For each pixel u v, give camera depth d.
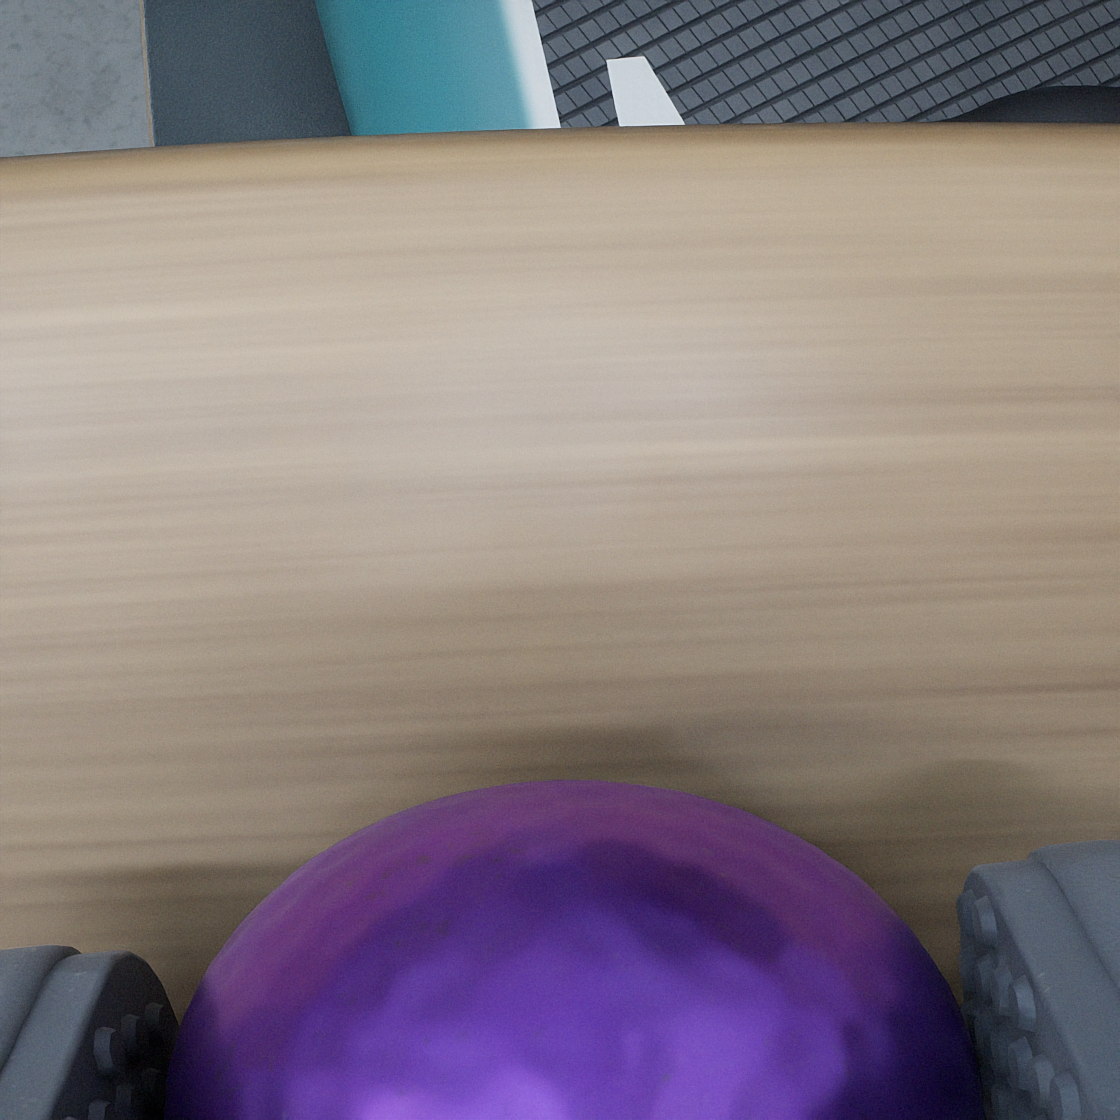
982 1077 0.098
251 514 0.107
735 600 0.111
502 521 0.108
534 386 0.106
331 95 0.607
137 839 0.114
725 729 0.113
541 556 0.109
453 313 0.104
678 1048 0.078
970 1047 0.091
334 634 0.110
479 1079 0.078
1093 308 0.106
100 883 0.114
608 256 0.104
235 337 0.104
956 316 0.106
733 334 0.105
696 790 0.115
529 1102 0.077
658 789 0.095
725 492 0.108
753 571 0.110
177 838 0.114
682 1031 0.078
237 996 0.087
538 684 0.112
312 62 0.602
